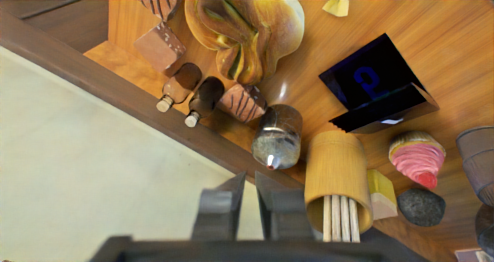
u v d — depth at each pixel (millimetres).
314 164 363
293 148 330
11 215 241
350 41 288
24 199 251
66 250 244
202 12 266
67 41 377
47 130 294
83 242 252
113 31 381
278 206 128
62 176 275
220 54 303
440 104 311
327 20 279
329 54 306
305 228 116
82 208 267
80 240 252
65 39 377
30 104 303
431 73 288
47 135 291
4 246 229
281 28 260
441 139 346
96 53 371
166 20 310
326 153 361
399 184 435
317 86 343
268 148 334
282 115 361
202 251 89
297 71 335
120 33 380
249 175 379
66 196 267
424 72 289
